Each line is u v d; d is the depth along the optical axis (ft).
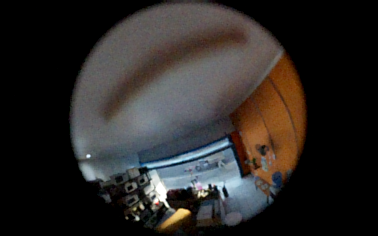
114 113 1.338
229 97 4.037
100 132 1.877
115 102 1.301
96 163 5.744
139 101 1.418
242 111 6.934
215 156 20.855
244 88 3.511
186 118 4.707
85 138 1.468
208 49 0.936
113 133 2.506
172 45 0.842
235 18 0.414
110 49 0.423
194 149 12.262
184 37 0.762
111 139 2.953
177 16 0.418
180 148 13.341
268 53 1.128
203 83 2.087
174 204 6.171
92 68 0.418
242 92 4.024
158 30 0.544
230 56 1.078
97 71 0.523
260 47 0.969
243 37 0.783
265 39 0.667
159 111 2.649
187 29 0.641
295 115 1.320
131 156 14.236
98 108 1.080
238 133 10.181
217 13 0.387
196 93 2.480
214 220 2.264
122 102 1.254
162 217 4.539
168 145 14.170
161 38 0.674
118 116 1.463
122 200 3.405
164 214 5.097
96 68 0.475
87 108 0.822
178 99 2.422
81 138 1.262
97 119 1.303
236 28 0.611
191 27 0.618
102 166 6.594
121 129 2.558
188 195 6.426
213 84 2.296
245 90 3.871
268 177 3.684
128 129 2.862
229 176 10.785
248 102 5.303
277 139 2.861
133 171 6.522
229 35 0.779
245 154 9.475
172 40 0.761
